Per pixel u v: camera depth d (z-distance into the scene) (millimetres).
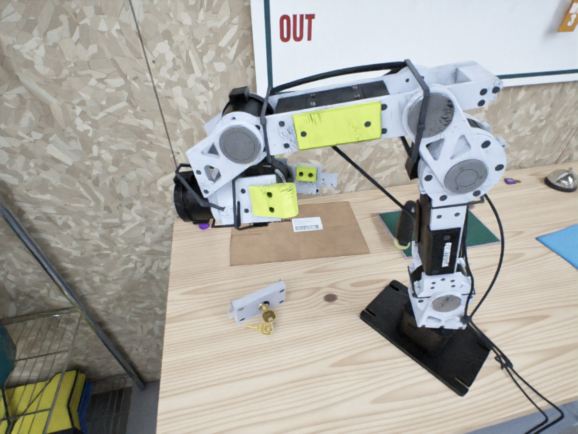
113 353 1153
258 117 312
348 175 909
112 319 1083
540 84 855
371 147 864
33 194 736
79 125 662
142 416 1308
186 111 693
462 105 287
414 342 563
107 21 562
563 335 591
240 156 325
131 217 836
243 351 567
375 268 714
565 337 588
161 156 746
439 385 523
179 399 506
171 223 878
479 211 869
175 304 642
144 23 576
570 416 868
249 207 380
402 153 901
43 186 729
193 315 622
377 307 624
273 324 608
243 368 544
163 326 1172
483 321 613
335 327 603
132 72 622
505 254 747
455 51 723
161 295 1060
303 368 544
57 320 1025
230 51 636
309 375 535
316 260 732
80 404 1165
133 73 623
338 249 753
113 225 840
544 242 770
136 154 730
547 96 886
